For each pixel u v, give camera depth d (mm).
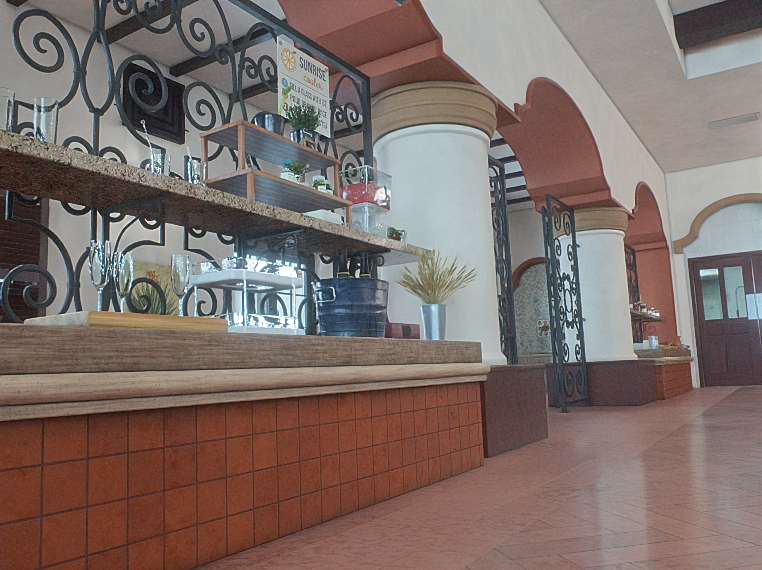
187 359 1683
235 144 2684
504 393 3718
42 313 4601
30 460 1332
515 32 4911
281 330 2377
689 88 7468
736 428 4307
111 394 1448
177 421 1660
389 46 3748
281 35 5413
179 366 1659
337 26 3722
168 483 1616
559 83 5824
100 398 1436
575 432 4522
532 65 5188
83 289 4937
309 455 2086
